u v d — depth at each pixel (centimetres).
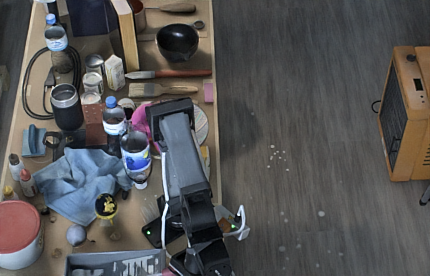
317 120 317.3
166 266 180.4
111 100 186.9
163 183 167.9
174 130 151.0
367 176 298.7
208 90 217.4
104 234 186.0
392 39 349.7
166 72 219.9
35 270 179.4
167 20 236.7
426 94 267.1
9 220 176.2
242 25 354.9
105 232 186.4
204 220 145.3
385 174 299.4
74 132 206.8
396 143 285.6
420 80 271.1
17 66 336.1
